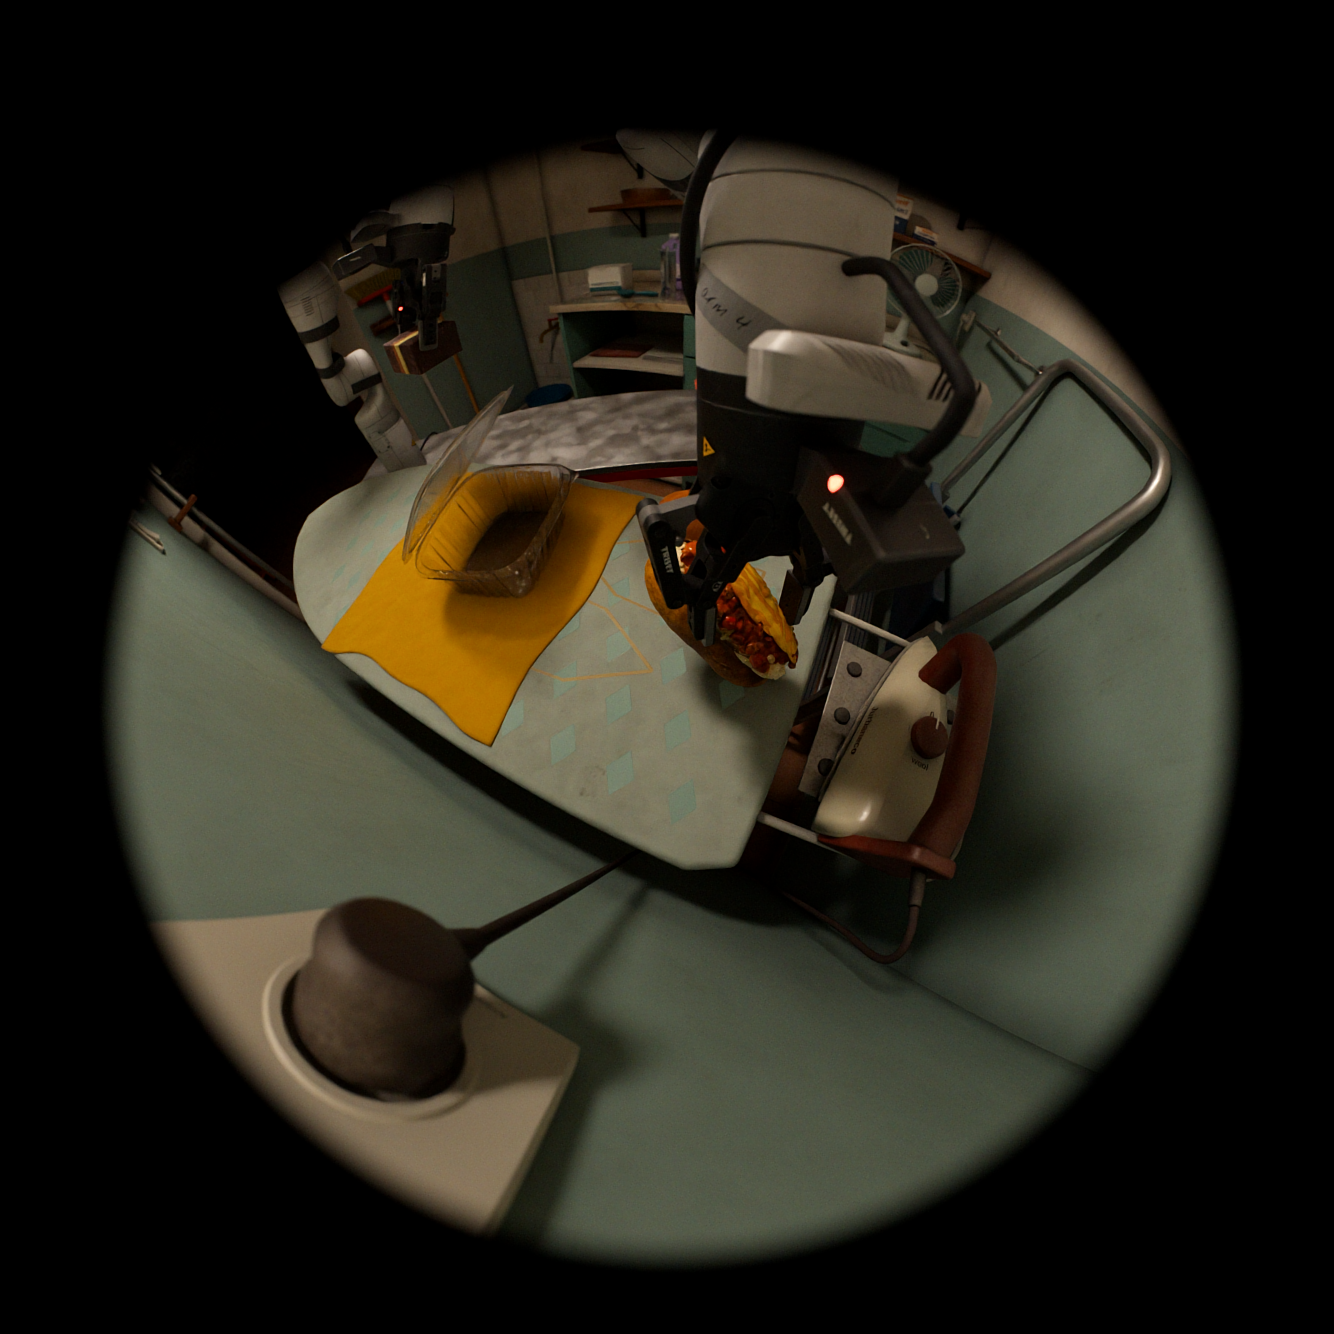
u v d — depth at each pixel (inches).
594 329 41.92
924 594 19.16
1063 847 7.44
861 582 3.76
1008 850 10.12
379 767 9.39
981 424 2.79
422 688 13.14
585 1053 2.96
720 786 11.86
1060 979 4.92
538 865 9.92
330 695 13.48
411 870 5.13
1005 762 12.38
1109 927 4.25
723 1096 2.81
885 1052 4.52
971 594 19.65
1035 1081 2.48
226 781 2.87
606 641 13.68
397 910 2.12
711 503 5.91
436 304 7.38
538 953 4.94
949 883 12.75
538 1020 3.23
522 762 12.19
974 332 20.35
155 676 2.44
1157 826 3.95
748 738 12.38
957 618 16.25
